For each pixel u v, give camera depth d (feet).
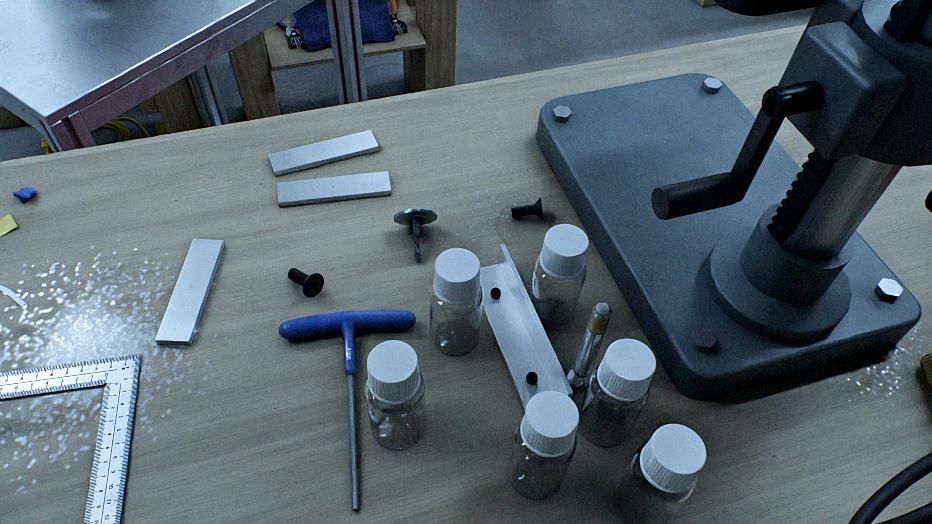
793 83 1.240
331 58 5.658
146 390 1.625
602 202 1.897
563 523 1.463
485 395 1.644
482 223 1.986
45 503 1.458
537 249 1.931
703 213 1.883
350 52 4.045
